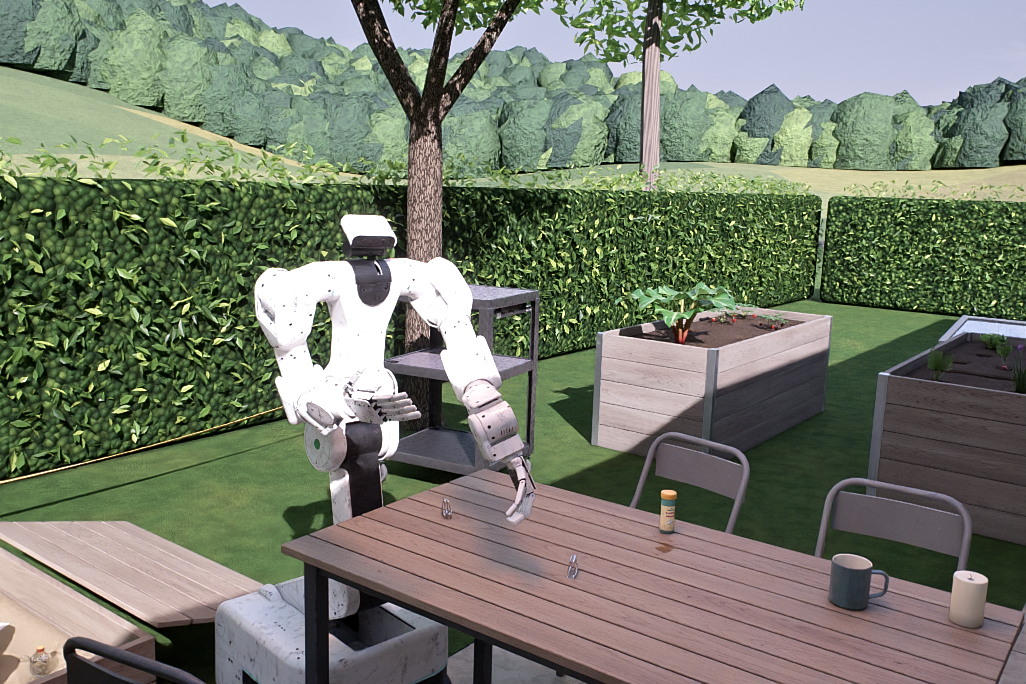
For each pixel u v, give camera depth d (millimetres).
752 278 11984
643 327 6032
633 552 2220
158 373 5265
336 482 2493
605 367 5621
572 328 8691
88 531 3552
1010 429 4275
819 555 2686
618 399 5591
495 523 2382
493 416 2042
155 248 5147
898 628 1873
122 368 5084
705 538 2323
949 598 2019
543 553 2198
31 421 4714
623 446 5611
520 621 1853
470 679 3001
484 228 7445
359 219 2339
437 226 5792
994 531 4372
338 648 2431
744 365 5514
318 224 6060
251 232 5646
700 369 5225
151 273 5148
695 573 2110
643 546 2259
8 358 4587
